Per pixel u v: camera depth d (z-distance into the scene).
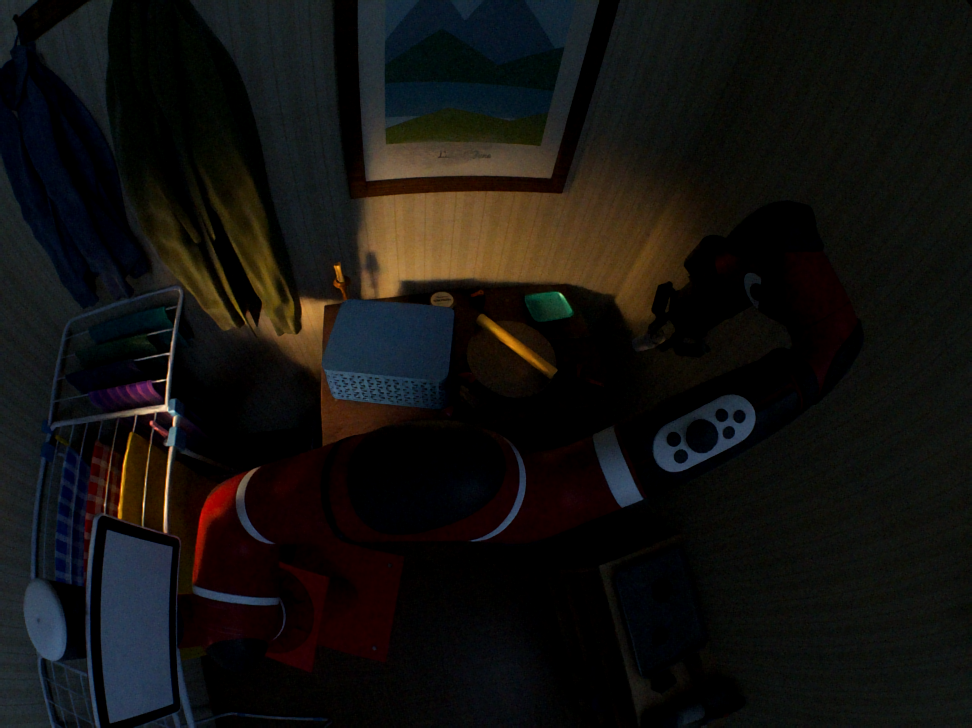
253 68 0.356
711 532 0.785
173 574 0.306
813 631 0.416
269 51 0.342
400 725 0.917
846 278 0.388
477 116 0.541
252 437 1.406
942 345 0.221
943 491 0.208
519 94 0.513
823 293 0.239
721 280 0.356
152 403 0.609
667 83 0.508
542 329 0.924
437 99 0.497
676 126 0.602
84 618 0.144
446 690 1.023
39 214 0.241
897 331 0.304
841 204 0.358
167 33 0.176
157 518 0.542
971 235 0.131
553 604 1.216
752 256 0.294
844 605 0.361
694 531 0.853
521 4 0.360
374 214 0.694
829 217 0.391
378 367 0.674
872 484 0.356
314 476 0.296
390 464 0.262
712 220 0.678
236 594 0.340
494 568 1.309
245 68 0.350
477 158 0.621
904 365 0.297
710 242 0.376
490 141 0.593
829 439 0.457
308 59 0.379
